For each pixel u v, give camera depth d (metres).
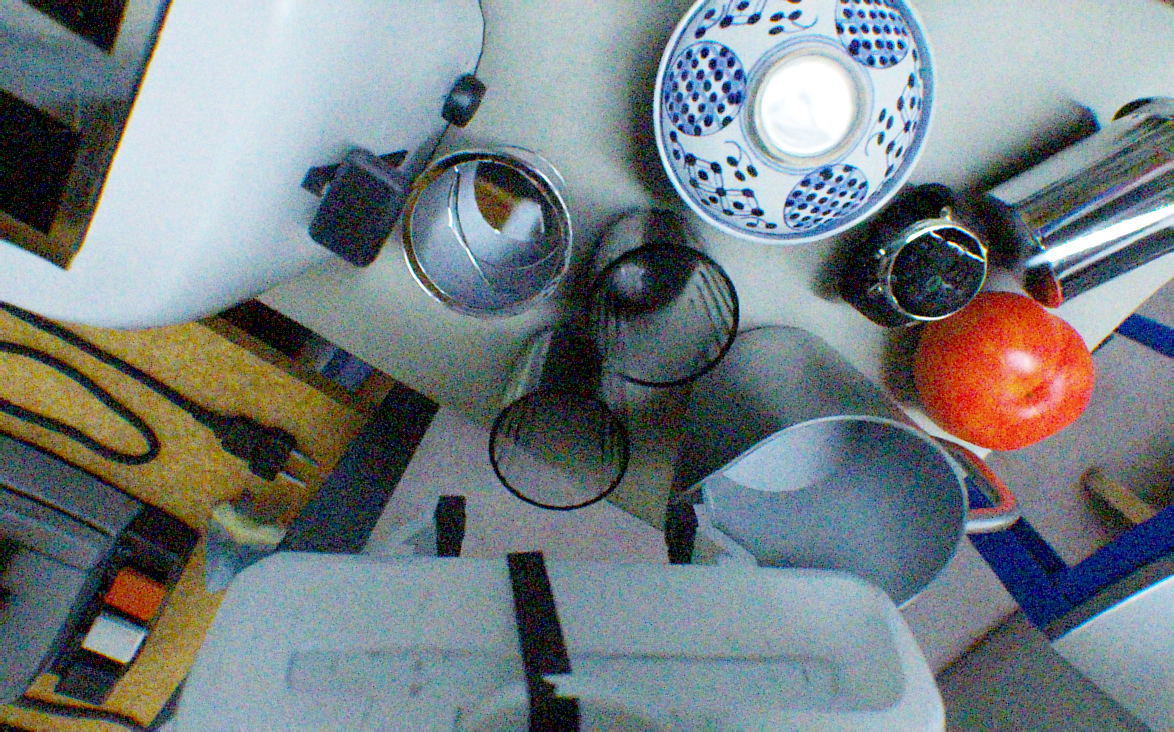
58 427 0.422
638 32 0.330
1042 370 0.313
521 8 0.327
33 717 0.529
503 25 0.331
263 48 0.163
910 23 0.272
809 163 0.267
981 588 1.569
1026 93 0.334
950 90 0.335
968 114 0.339
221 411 0.419
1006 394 0.319
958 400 0.330
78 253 0.184
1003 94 0.335
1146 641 0.474
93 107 0.168
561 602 0.195
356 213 0.205
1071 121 0.338
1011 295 0.336
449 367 0.403
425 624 0.184
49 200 0.195
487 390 0.408
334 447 0.427
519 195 0.362
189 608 0.484
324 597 0.191
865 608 0.198
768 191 0.283
